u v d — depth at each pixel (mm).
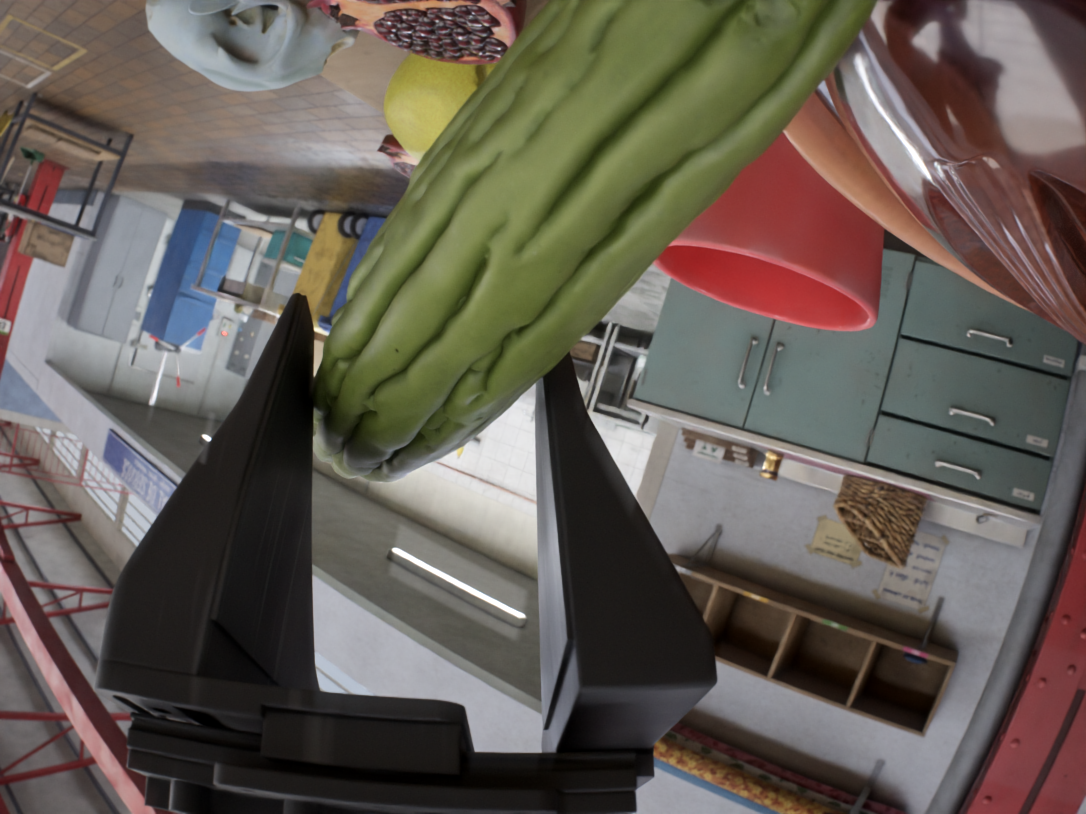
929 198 150
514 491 7819
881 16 113
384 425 131
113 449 6183
